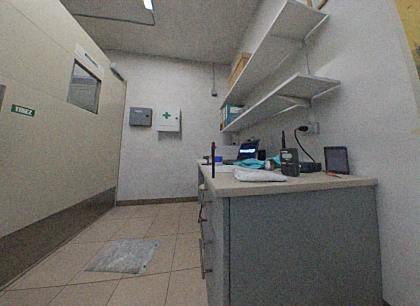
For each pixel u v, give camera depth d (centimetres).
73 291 49.4
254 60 74.4
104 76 110.9
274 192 27.5
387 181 32.9
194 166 156.7
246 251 25.8
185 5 105.9
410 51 28.4
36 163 61.4
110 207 124.3
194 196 151.9
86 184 94.2
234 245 25.4
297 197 29.6
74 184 83.8
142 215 116.5
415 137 28.2
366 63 37.3
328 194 31.5
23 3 51.5
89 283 53.2
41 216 63.5
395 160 31.5
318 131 52.4
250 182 30.1
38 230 61.8
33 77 58.5
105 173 116.5
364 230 32.6
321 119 52.0
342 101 44.2
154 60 162.7
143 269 60.9
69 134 79.5
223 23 121.9
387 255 31.9
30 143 58.7
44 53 62.5
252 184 28.2
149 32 131.3
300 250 28.2
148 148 148.8
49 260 63.8
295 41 59.8
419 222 27.1
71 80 79.1
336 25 45.3
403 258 29.1
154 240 82.8
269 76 88.9
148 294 49.8
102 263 63.5
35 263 59.8
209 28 127.3
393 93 31.8
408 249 28.4
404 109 30.0
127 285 53.2
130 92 152.2
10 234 50.8
